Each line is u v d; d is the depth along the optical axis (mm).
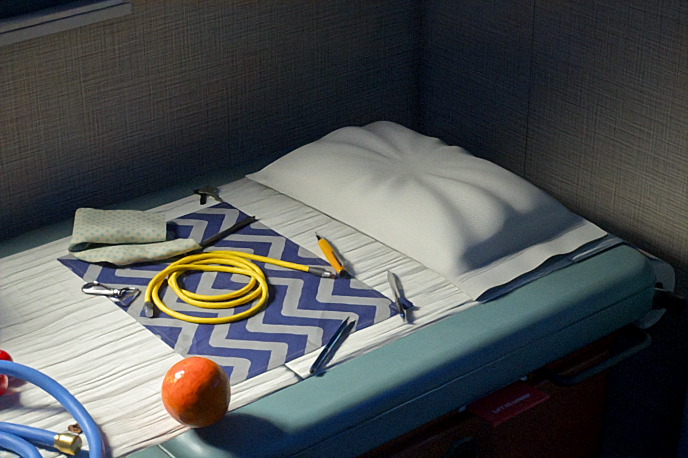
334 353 1811
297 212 2150
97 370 1779
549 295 1943
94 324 1871
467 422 1901
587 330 1962
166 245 2015
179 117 2297
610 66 2235
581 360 2025
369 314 1892
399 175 2108
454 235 1975
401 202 2040
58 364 1790
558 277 1985
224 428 1676
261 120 2405
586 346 2036
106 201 2267
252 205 2170
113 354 1808
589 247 2054
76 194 2226
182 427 1673
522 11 2348
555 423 2031
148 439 1653
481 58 2458
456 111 2548
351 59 2482
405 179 2099
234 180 2252
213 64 2301
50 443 1623
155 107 2261
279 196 2196
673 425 2352
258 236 2082
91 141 2209
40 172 2171
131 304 1914
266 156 2331
